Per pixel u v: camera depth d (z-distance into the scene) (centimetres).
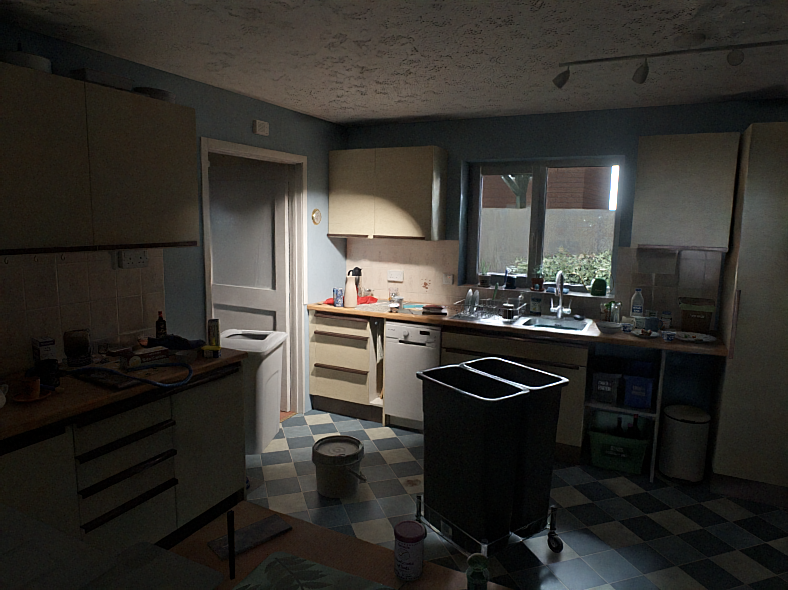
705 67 263.1
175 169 262.4
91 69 230.0
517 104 357.9
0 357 224.2
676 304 359.7
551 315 396.5
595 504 301.3
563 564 247.9
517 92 324.2
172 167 260.7
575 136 376.8
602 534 272.2
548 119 383.7
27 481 182.0
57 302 244.5
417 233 407.6
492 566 245.8
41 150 204.4
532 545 262.2
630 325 339.5
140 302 284.9
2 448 171.8
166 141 256.2
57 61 236.3
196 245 275.2
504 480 231.5
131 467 220.2
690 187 321.8
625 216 368.3
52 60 234.3
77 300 253.1
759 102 325.9
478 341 365.6
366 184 422.6
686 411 325.2
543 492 250.8
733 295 295.8
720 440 305.5
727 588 232.3
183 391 241.9
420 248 440.8
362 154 421.0
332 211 440.0
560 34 221.4
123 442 212.5
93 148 223.3
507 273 406.4
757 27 207.6
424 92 328.9
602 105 355.3
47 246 209.4
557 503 301.8
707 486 323.5
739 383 297.8
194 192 274.4
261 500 299.6
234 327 454.1
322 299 445.3
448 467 243.0
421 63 267.3
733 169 310.7
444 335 376.6
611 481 328.4
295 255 415.5
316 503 297.6
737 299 291.3
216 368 256.7
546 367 346.5
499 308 363.3
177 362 252.7
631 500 306.1
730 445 303.5
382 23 212.9
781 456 292.7
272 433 380.9
